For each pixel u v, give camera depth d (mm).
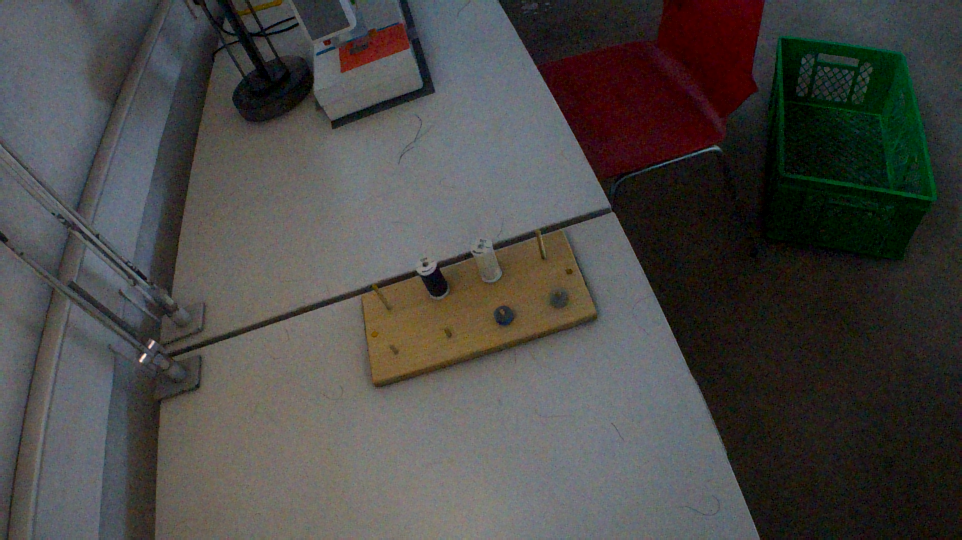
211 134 1034
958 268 1224
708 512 476
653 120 1161
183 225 898
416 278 693
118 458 652
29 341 563
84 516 516
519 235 710
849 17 1857
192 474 631
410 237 752
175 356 742
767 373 1241
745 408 1212
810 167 1519
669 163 1126
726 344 1310
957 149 1415
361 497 569
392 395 628
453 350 625
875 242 1286
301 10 785
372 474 581
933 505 958
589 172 738
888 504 996
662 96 1204
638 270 639
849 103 1581
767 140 1621
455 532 526
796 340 1264
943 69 1602
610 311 619
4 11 616
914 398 1097
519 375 605
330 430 622
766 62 1814
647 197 1614
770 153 1573
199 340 746
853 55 1441
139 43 996
